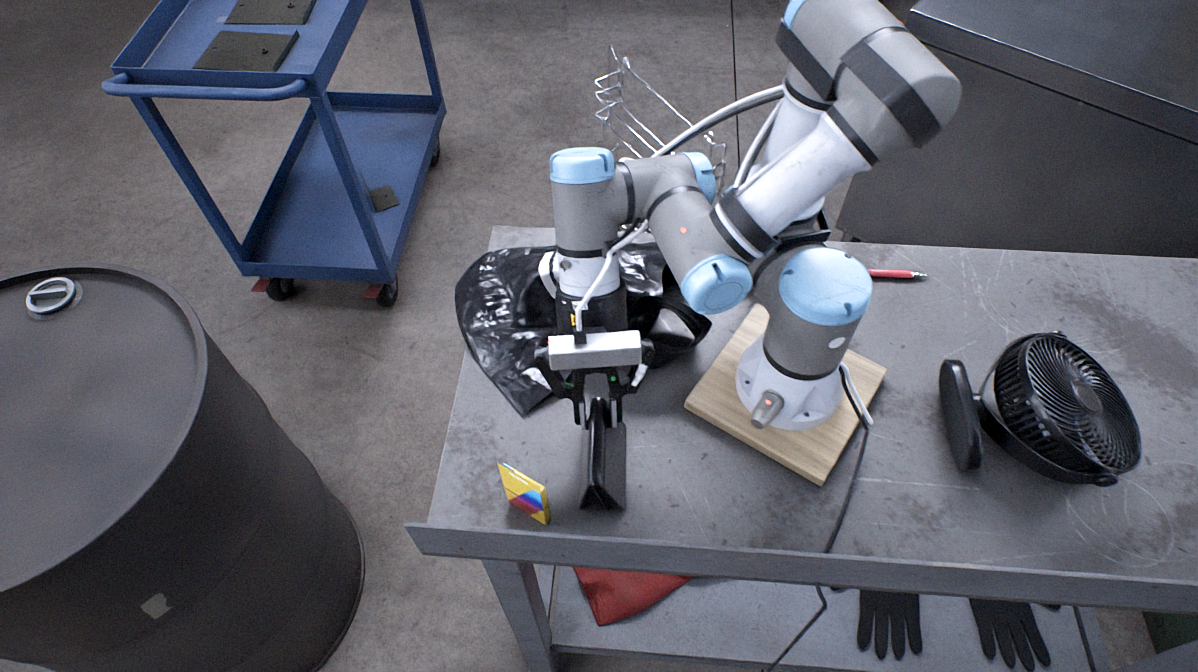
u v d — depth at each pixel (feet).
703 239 2.151
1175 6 5.392
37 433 3.498
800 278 2.401
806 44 2.106
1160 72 4.945
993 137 5.693
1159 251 5.448
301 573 4.780
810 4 2.084
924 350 3.104
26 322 3.890
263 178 8.647
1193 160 4.910
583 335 2.294
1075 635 4.586
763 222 2.095
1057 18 5.338
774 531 2.664
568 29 10.276
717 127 8.985
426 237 8.034
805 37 2.103
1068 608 4.681
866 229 7.107
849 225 7.212
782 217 2.087
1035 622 4.612
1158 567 2.557
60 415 3.553
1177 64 4.992
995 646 4.536
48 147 9.068
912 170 6.349
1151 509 2.678
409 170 7.898
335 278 7.004
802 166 2.019
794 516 2.695
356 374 7.018
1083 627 4.631
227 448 3.801
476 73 9.735
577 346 2.319
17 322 3.891
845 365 2.715
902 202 6.634
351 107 8.549
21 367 3.722
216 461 3.705
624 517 2.709
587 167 2.231
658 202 2.307
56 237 8.168
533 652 4.491
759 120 9.043
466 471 2.831
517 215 8.195
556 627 4.689
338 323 7.378
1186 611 2.465
